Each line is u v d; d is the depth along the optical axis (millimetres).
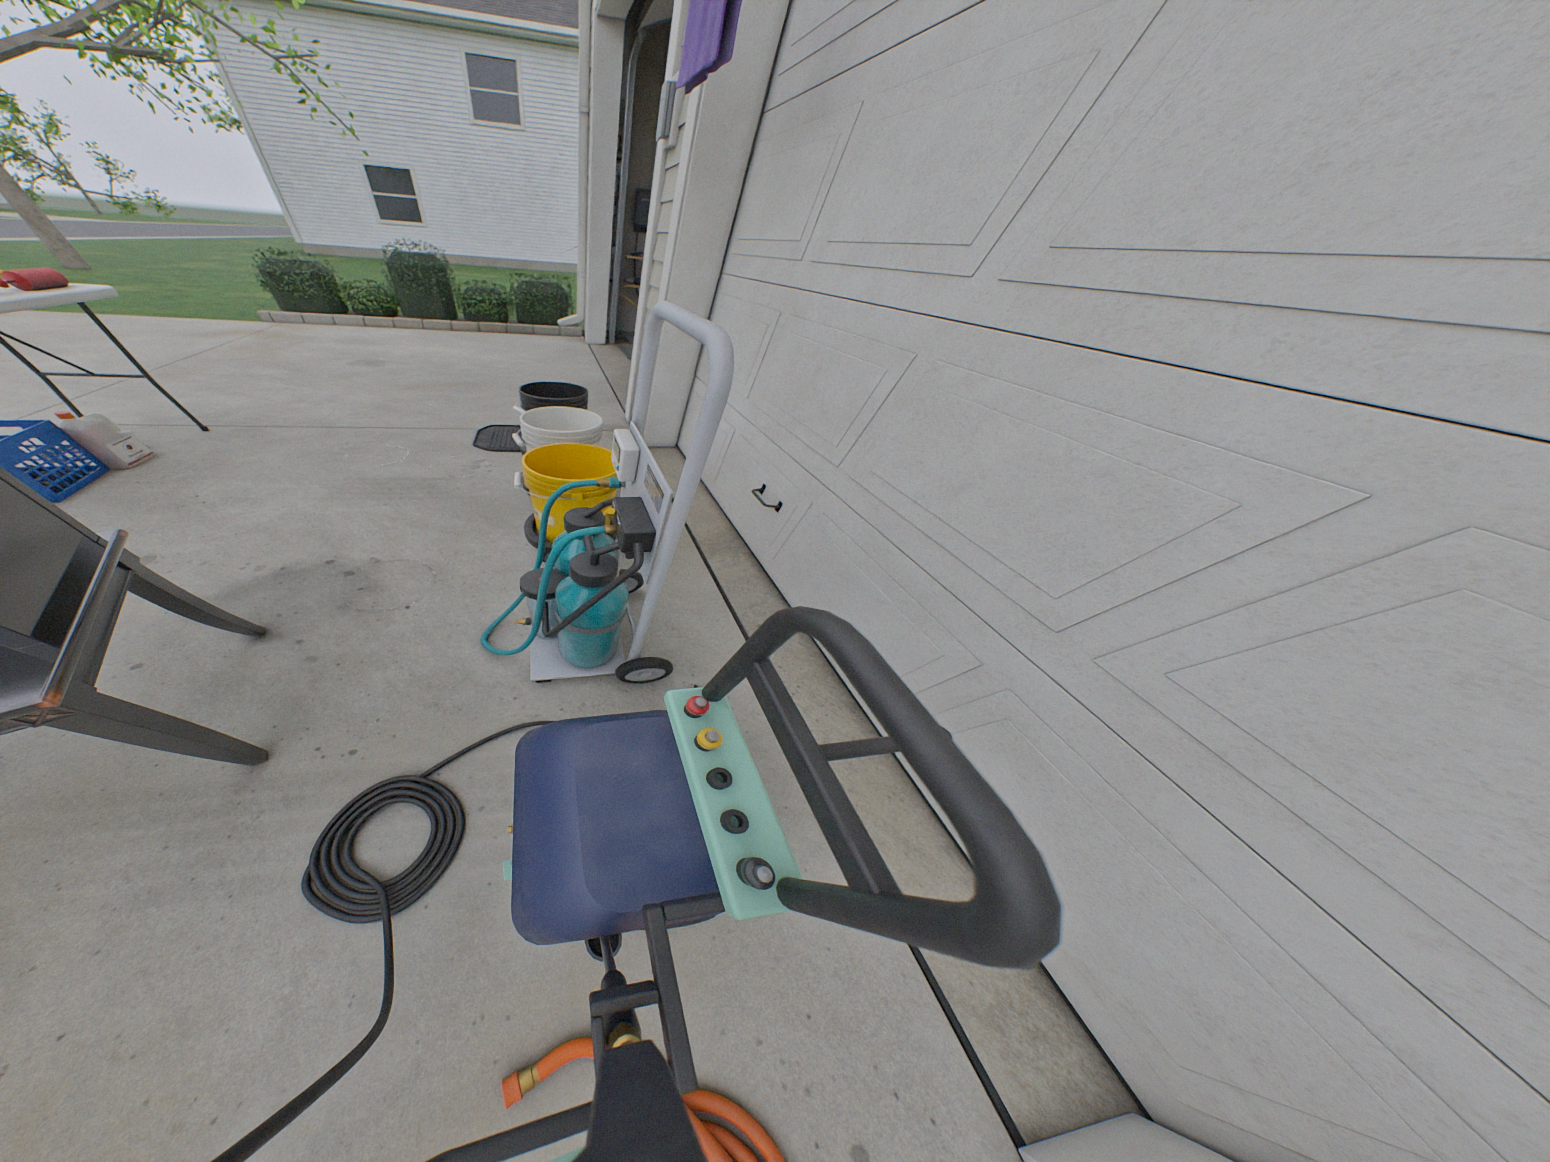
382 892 684
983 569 722
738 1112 539
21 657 526
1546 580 313
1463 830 348
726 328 1623
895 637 919
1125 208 517
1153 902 538
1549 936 320
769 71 1203
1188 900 509
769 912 294
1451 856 353
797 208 1143
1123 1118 560
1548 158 302
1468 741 343
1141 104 498
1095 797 591
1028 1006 647
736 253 1504
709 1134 516
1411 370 357
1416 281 351
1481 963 347
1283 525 423
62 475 1600
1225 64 436
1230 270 444
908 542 873
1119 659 555
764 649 312
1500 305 321
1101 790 584
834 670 1139
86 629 581
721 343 388
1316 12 385
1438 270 342
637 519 646
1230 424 453
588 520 863
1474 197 326
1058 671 626
